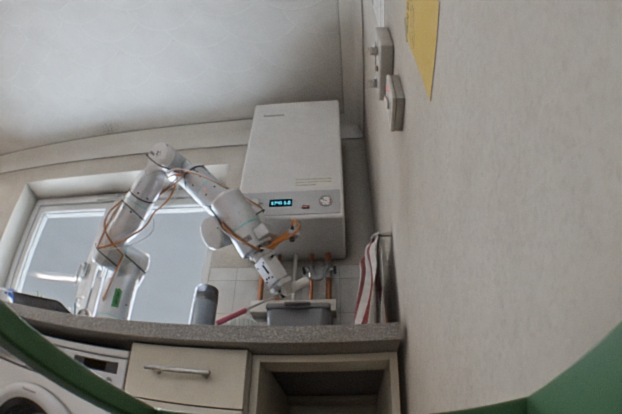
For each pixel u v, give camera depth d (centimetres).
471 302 38.0
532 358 22.9
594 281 16.0
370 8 124.3
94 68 184.1
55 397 78.2
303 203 147.3
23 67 175.4
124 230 130.7
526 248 25.1
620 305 13.2
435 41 45.9
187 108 208.2
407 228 79.9
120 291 123.6
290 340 82.9
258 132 176.0
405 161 78.7
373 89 139.5
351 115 209.7
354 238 171.1
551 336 20.5
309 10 165.7
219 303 155.3
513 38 23.9
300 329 84.3
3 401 70.2
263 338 83.6
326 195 148.8
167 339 85.1
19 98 192.5
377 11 104.2
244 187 155.3
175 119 213.8
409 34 62.2
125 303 123.3
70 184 219.8
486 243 33.7
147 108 207.2
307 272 153.5
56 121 210.2
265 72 191.6
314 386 111.8
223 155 211.9
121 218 130.9
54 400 74.1
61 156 226.5
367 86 166.9
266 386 92.9
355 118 209.8
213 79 194.3
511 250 27.9
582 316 16.9
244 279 161.6
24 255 201.8
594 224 16.3
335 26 171.7
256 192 153.1
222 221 113.8
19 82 183.1
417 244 69.0
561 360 18.6
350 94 199.5
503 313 29.2
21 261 198.9
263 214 131.8
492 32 27.6
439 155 50.2
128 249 133.6
